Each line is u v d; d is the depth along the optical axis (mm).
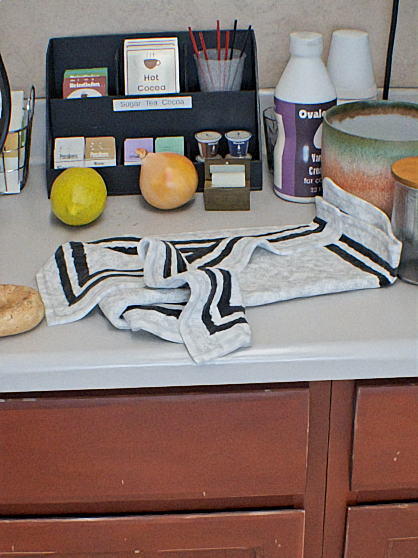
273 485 1150
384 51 1471
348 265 1174
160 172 1294
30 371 1029
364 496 1192
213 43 1425
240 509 1584
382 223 1177
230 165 1340
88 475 1132
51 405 1081
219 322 1054
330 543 1228
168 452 1120
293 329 1064
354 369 1043
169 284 1053
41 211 1353
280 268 1169
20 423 1091
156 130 1416
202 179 1384
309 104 1277
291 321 1079
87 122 1404
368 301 1115
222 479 1143
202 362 1018
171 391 1087
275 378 1045
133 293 1058
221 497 1182
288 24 1445
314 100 1276
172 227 1294
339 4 1430
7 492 1141
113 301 1061
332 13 1437
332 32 1453
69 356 1031
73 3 1412
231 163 1327
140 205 1360
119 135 1417
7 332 1050
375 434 1119
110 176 1375
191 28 1443
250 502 1188
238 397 1085
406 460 1141
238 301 1082
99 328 1074
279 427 1108
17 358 1029
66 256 1177
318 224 1256
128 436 1106
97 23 1431
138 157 1403
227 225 1296
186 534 1184
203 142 1380
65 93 1413
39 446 1109
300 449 1125
